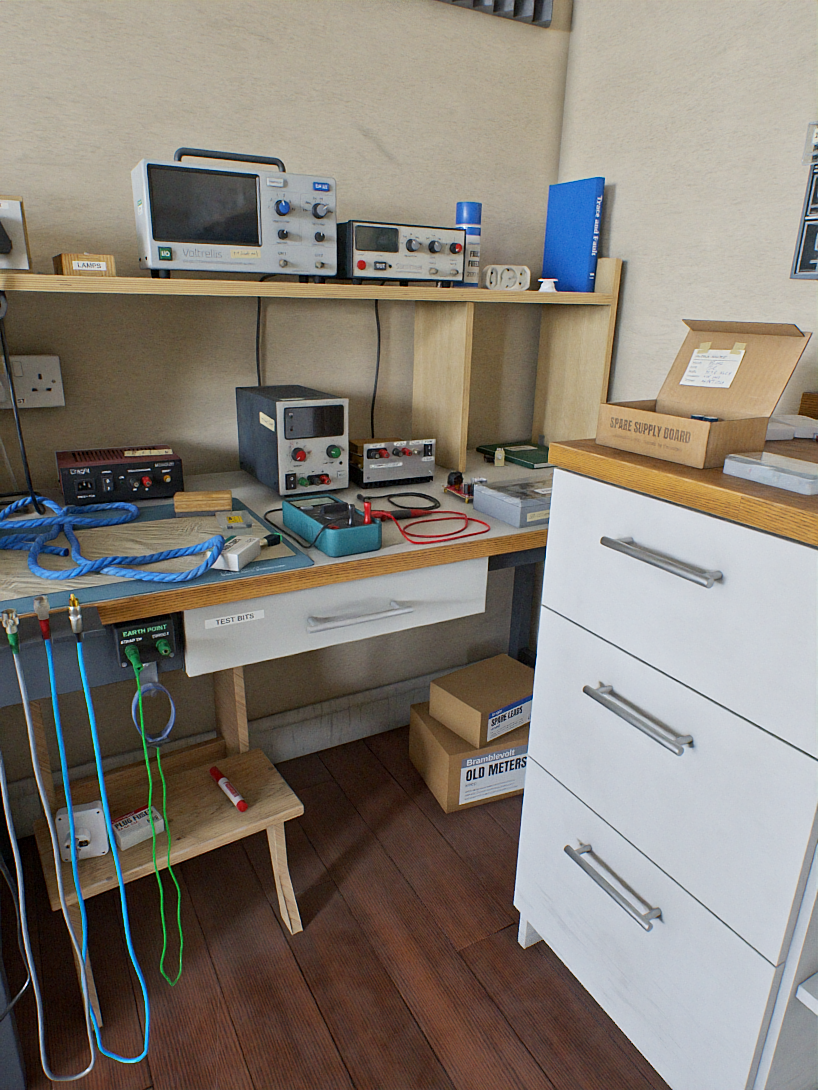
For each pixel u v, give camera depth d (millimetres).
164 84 1229
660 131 1399
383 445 1319
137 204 1121
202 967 1211
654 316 1474
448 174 1526
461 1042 1099
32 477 1311
